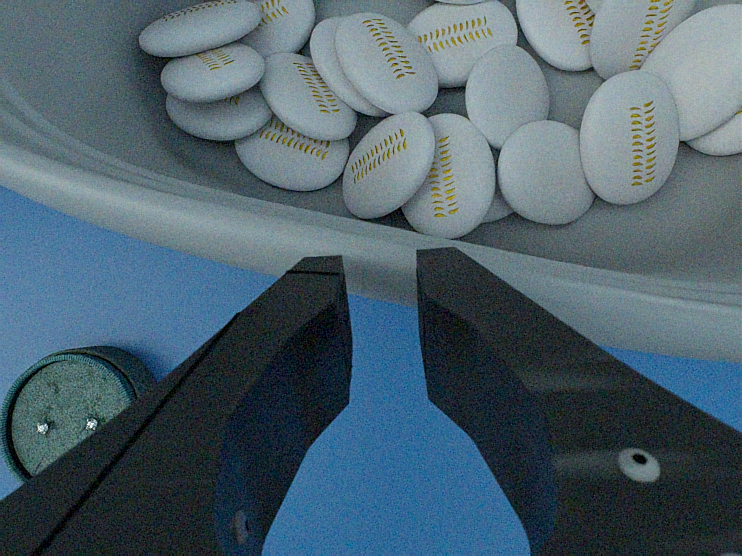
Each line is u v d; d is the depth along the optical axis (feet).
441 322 0.271
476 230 0.818
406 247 0.366
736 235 0.674
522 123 0.751
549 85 0.840
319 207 0.828
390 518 0.810
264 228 0.372
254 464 0.221
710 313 0.339
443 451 0.812
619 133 0.715
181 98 0.712
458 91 0.852
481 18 0.805
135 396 0.796
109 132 0.621
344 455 0.825
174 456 0.181
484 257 0.413
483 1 0.816
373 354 0.836
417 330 0.833
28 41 0.575
